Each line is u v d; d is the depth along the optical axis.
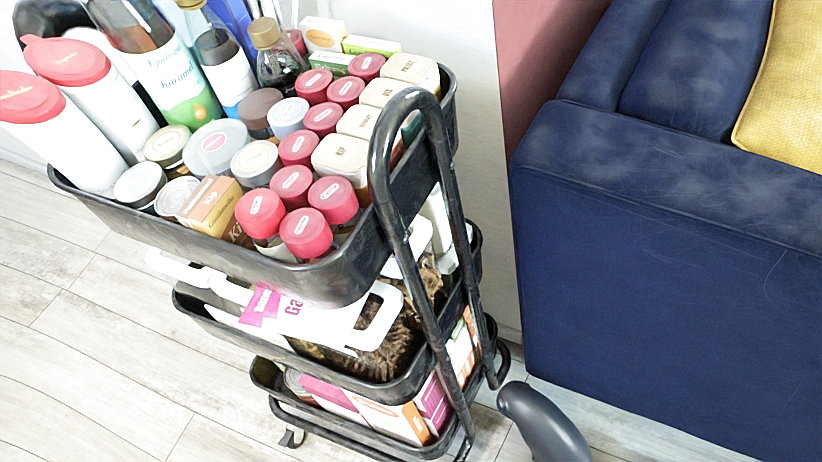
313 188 0.538
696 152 0.652
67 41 0.569
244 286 0.937
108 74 0.562
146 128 0.620
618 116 0.686
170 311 1.391
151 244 0.640
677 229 0.640
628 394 1.046
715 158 0.648
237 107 0.610
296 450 1.236
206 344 1.349
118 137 0.605
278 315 0.675
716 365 0.843
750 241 0.617
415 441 1.012
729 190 0.628
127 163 0.646
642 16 0.771
